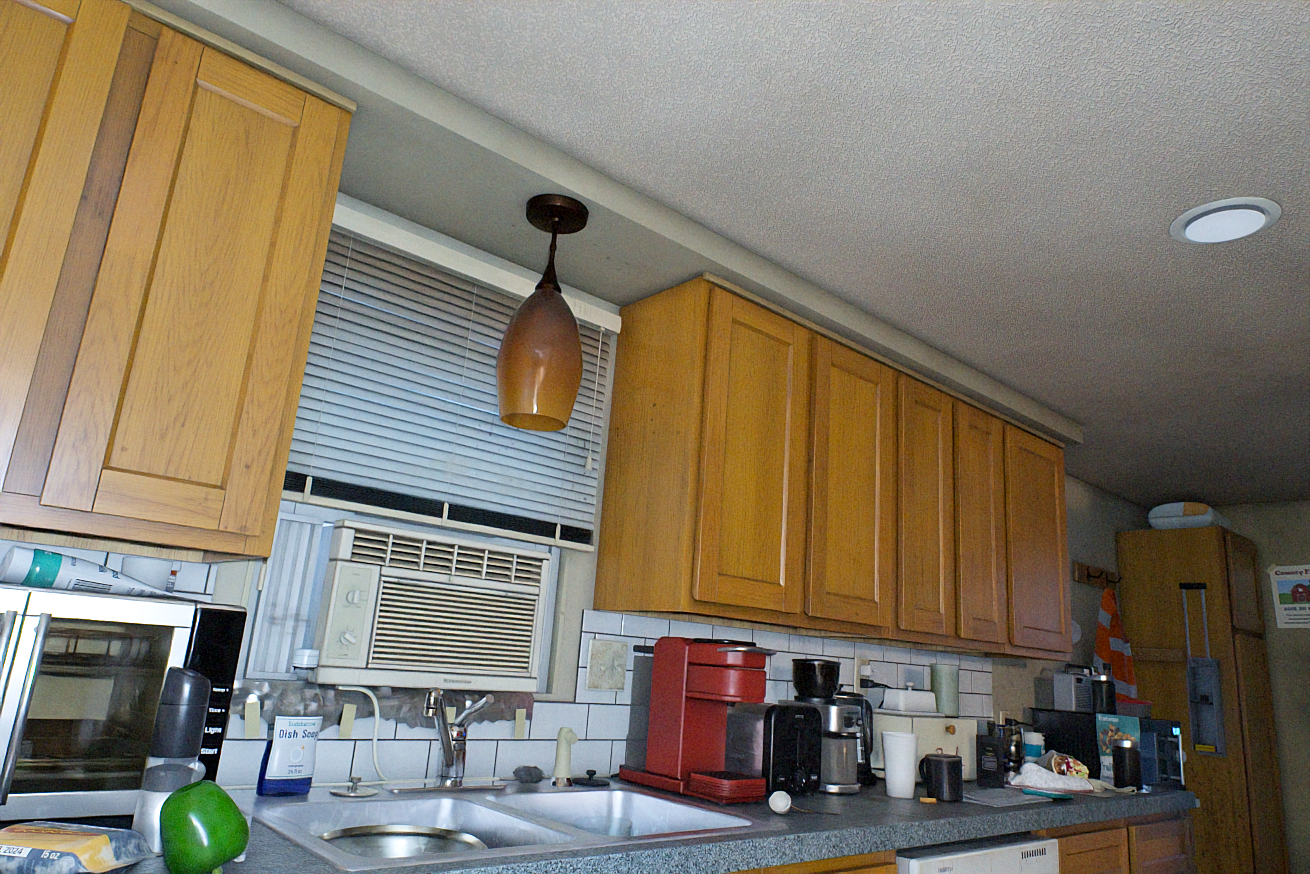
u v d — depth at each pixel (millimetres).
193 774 1129
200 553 1489
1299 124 1442
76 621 1333
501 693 1828
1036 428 2981
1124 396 2806
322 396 1638
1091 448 3426
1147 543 4024
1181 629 3842
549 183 1666
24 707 998
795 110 1506
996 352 2521
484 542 1789
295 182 1362
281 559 1607
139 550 1429
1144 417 3000
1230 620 3712
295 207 1357
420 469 1753
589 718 1974
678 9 1294
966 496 2605
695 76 1438
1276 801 3736
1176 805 2530
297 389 1340
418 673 1654
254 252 1312
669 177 1743
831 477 2188
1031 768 2445
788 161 1658
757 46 1358
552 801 1682
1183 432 3133
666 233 1843
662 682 1882
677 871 1271
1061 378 2689
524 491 1911
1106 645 3644
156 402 1195
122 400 1166
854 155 1622
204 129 1289
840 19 1289
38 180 1124
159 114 1243
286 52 1349
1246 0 1197
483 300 1909
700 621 2246
